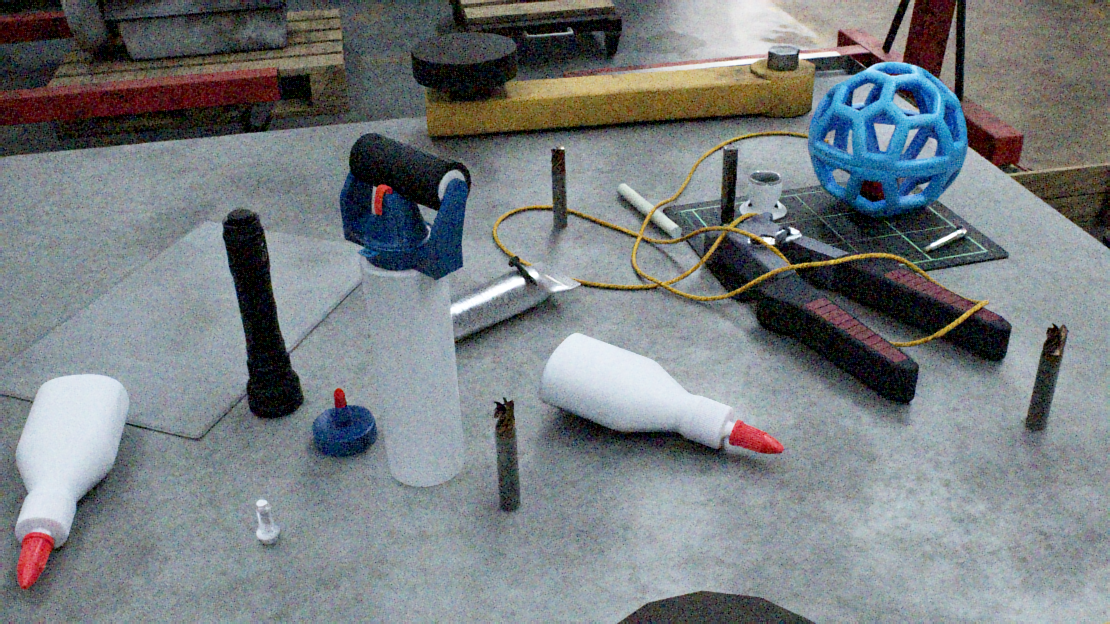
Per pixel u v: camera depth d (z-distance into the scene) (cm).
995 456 68.1
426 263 58.8
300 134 118.9
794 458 68.6
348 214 62.3
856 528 62.9
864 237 93.6
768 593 58.8
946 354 78.1
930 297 79.1
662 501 65.5
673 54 355.0
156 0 308.5
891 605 57.8
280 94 297.9
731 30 375.7
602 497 66.0
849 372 76.6
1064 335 66.7
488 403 74.7
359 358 80.0
